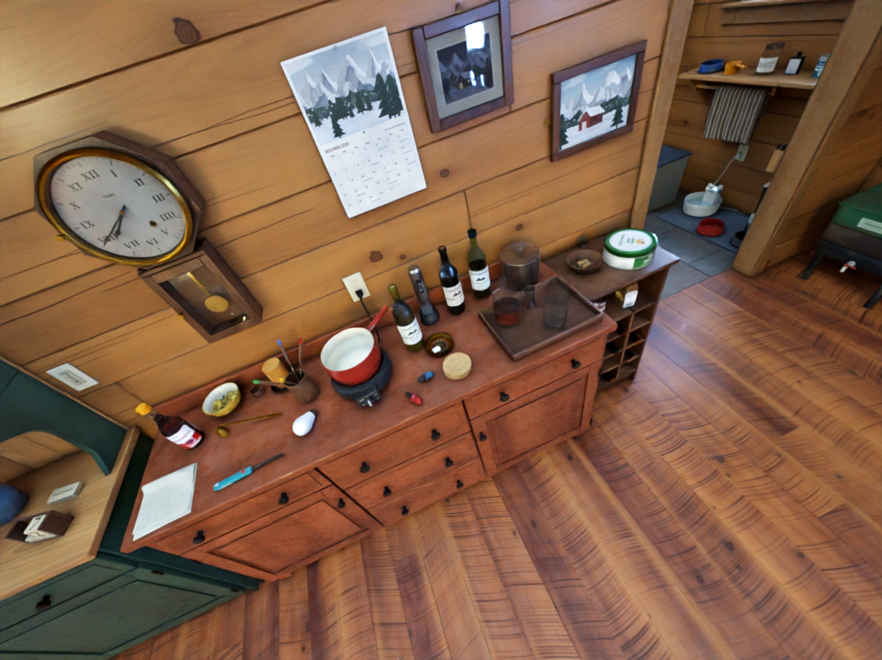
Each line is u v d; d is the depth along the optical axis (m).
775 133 2.326
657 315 2.208
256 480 1.063
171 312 1.118
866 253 1.799
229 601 1.632
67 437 1.111
